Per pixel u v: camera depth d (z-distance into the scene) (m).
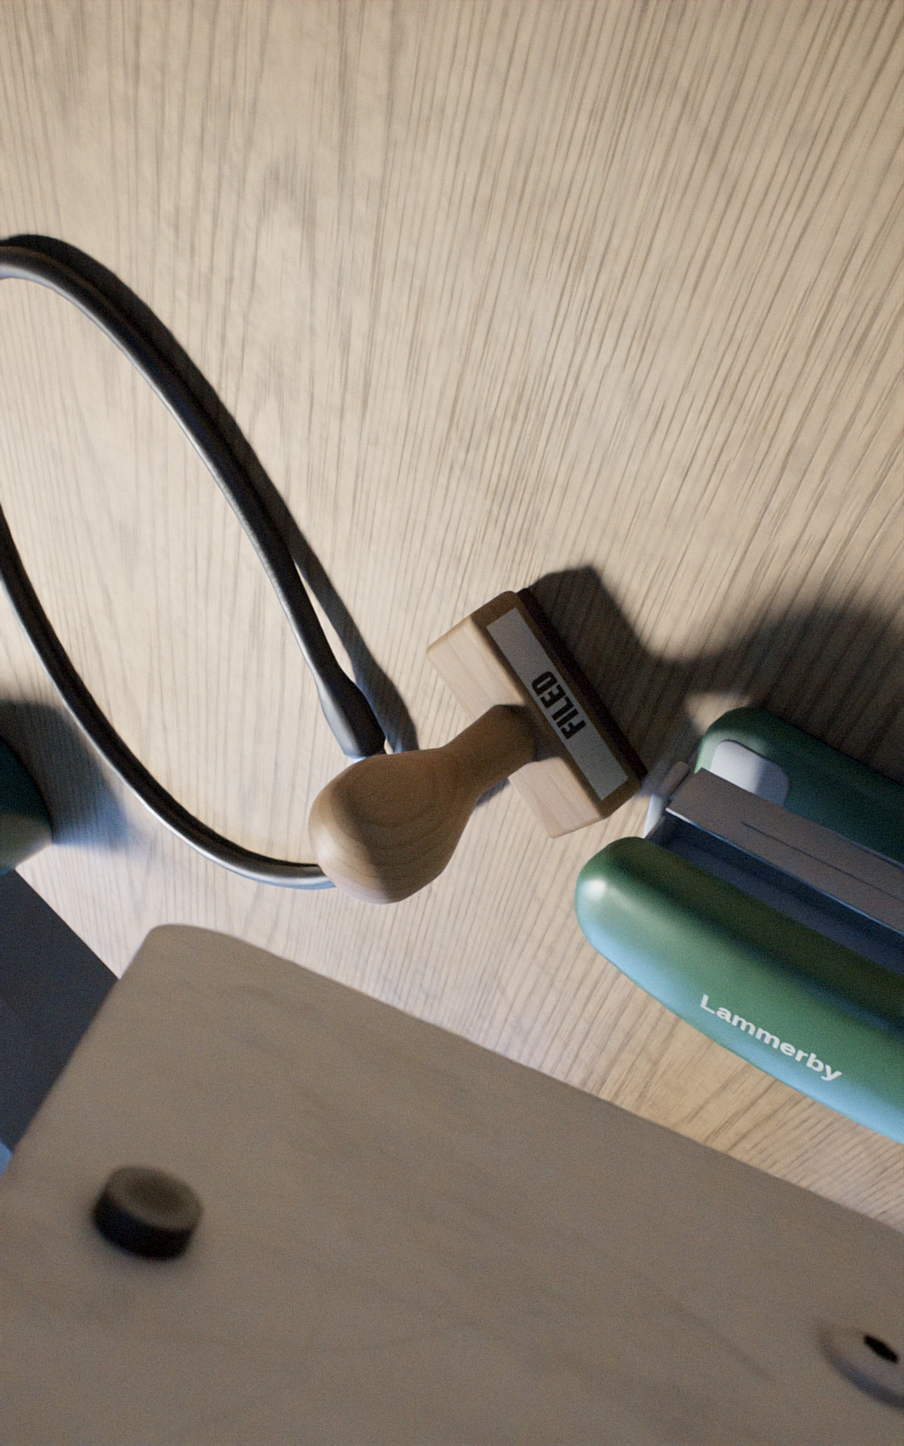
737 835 0.206
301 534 0.297
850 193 0.163
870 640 0.200
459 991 0.374
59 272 0.296
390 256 0.227
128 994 0.070
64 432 0.351
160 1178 0.051
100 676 0.432
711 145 0.173
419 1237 0.060
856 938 0.215
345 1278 0.053
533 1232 0.066
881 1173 0.277
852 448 0.183
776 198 0.170
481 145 0.199
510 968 0.344
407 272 0.226
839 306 0.173
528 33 0.183
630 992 0.308
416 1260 0.058
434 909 0.356
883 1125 0.189
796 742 0.215
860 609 0.198
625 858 0.199
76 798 0.525
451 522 0.256
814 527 0.196
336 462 0.272
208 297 0.271
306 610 0.303
